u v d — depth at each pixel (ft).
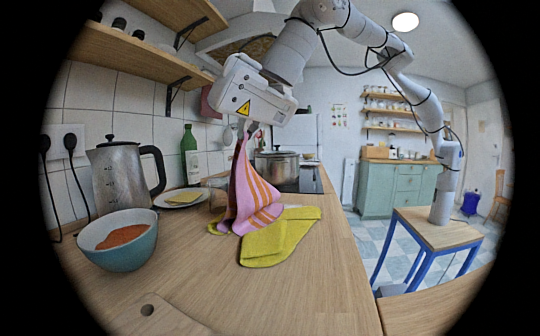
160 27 0.968
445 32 1.524
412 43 2.889
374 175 5.300
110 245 0.348
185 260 0.538
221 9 1.437
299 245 0.708
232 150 3.050
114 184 0.553
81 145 0.497
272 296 0.399
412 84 0.936
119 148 0.592
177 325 0.196
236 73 0.523
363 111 6.060
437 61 3.078
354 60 5.308
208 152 2.290
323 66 6.320
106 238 0.388
